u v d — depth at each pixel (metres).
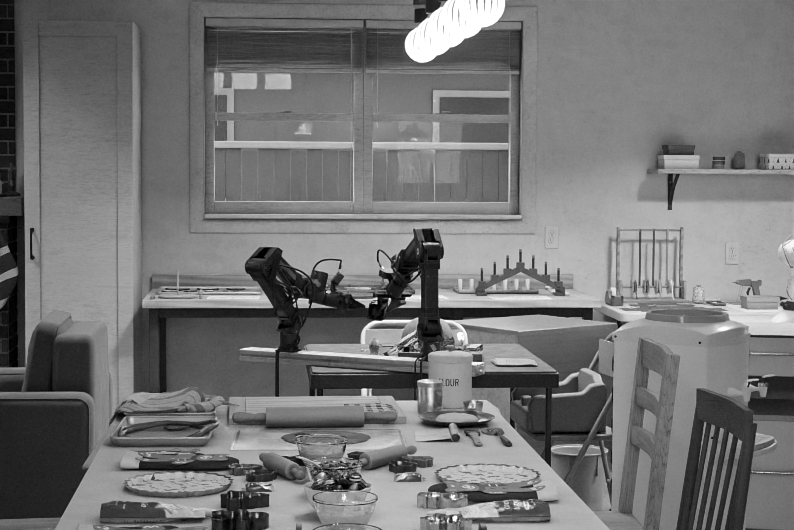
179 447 3.854
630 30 8.242
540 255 8.277
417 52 3.739
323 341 8.217
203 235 8.136
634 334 4.740
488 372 5.600
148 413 4.213
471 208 8.306
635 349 4.744
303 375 8.219
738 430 3.772
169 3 8.051
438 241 5.598
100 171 7.530
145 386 8.160
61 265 7.543
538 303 7.572
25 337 7.543
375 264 8.213
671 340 4.671
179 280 8.112
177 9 8.056
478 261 8.254
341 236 8.191
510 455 3.776
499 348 6.287
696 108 8.294
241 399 4.512
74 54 7.488
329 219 8.181
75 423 5.808
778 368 5.396
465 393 4.496
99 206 7.540
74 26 7.472
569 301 7.583
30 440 5.798
